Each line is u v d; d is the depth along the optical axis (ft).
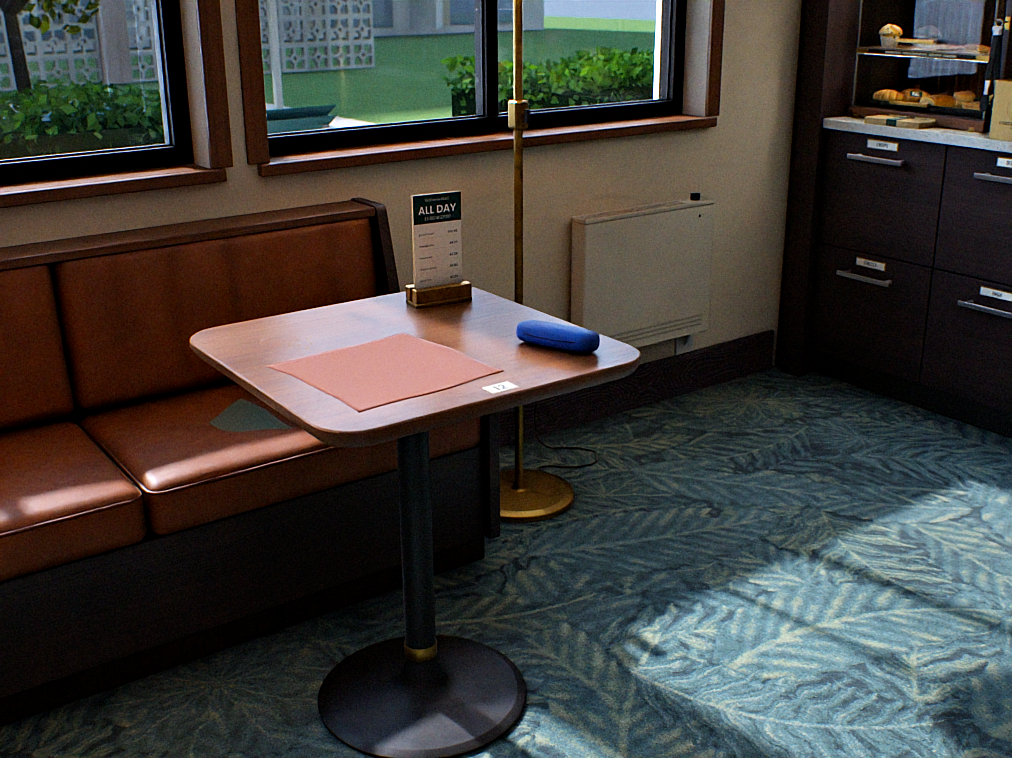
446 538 8.556
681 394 12.532
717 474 10.528
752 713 7.101
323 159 9.134
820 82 11.938
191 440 7.630
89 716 7.102
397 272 9.963
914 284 11.627
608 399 11.875
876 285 12.022
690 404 12.250
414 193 9.844
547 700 7.253
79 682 7.235
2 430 8.123
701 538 9.333
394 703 7.089
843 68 12.048
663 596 8.464
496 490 8.613
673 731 6.940
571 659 7.690
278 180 9.056
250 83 8.649
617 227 10.966
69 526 6.700
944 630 7.975
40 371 7.768
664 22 11.641
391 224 9.793
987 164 10.677
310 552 7.853
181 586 7.323
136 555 7.073
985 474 10.470
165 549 7.182
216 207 8.809
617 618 8.179
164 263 8.182
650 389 12.214
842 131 11.974
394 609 8.317
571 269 11.038
